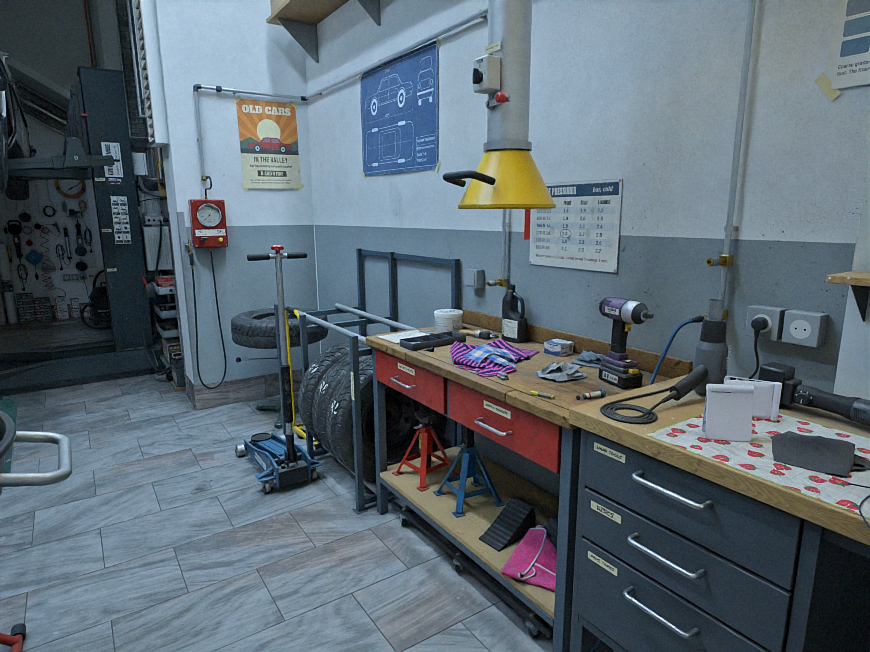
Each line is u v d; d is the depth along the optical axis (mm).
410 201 2989
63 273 7482
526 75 1569
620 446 1265
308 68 3916
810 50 1356
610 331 1969
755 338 1476
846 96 1306
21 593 2035
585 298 2047
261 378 4152
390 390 2679
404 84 2892
